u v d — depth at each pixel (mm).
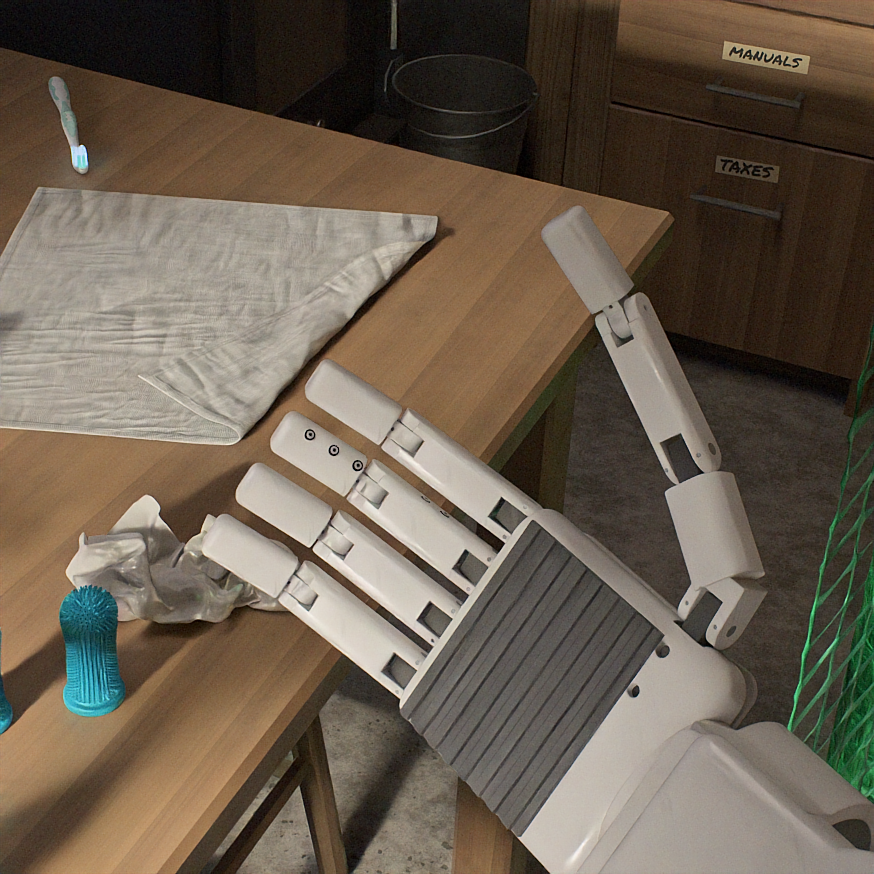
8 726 872
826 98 2296
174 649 925
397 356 1180
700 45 2335
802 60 2285
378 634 552
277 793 1619
